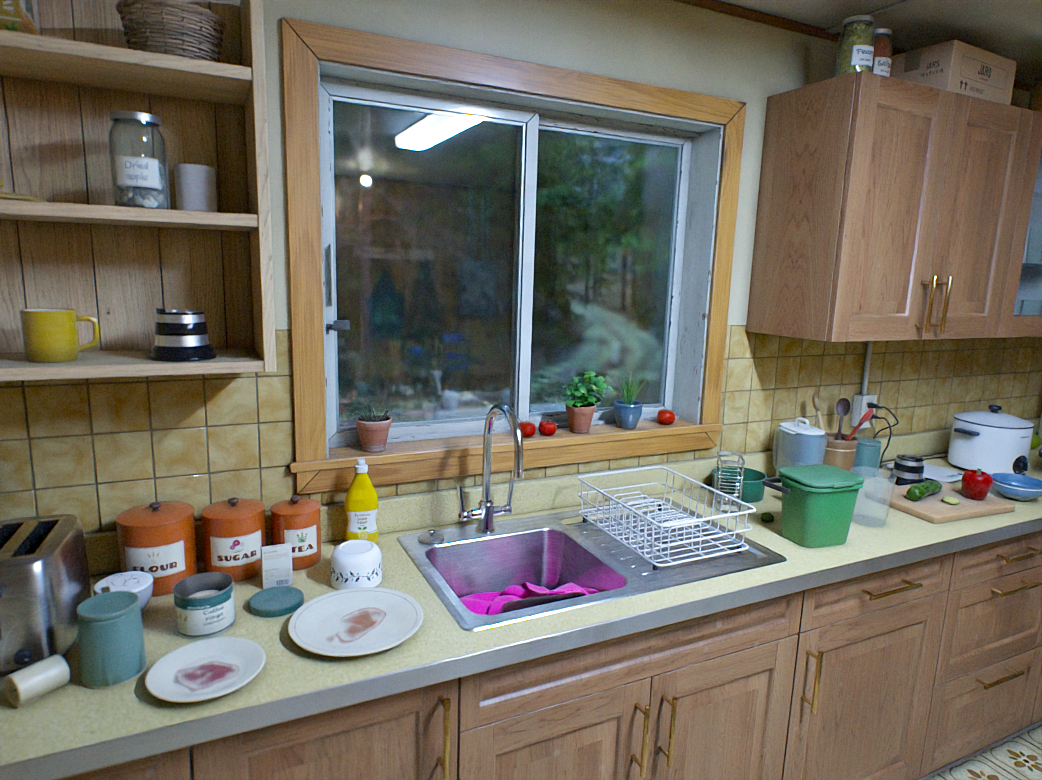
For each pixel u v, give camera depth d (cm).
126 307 138.8
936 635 192.6
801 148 193.3
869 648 179.8
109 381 141.1
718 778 161.6
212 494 154.2
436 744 124.3
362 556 141.1
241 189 144.3
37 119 127.0
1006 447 236.1
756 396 224.5
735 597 146.9
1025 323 228.2
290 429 159.2
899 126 184.5
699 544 172.7
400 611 131.7
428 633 126.0
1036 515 201.5
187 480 151.2
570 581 173.6
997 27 201.1
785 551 169.1
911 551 173.0
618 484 202.6
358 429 169.9
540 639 125.5
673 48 186.6
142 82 125.0
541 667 132.7
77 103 129.2
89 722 99.0
